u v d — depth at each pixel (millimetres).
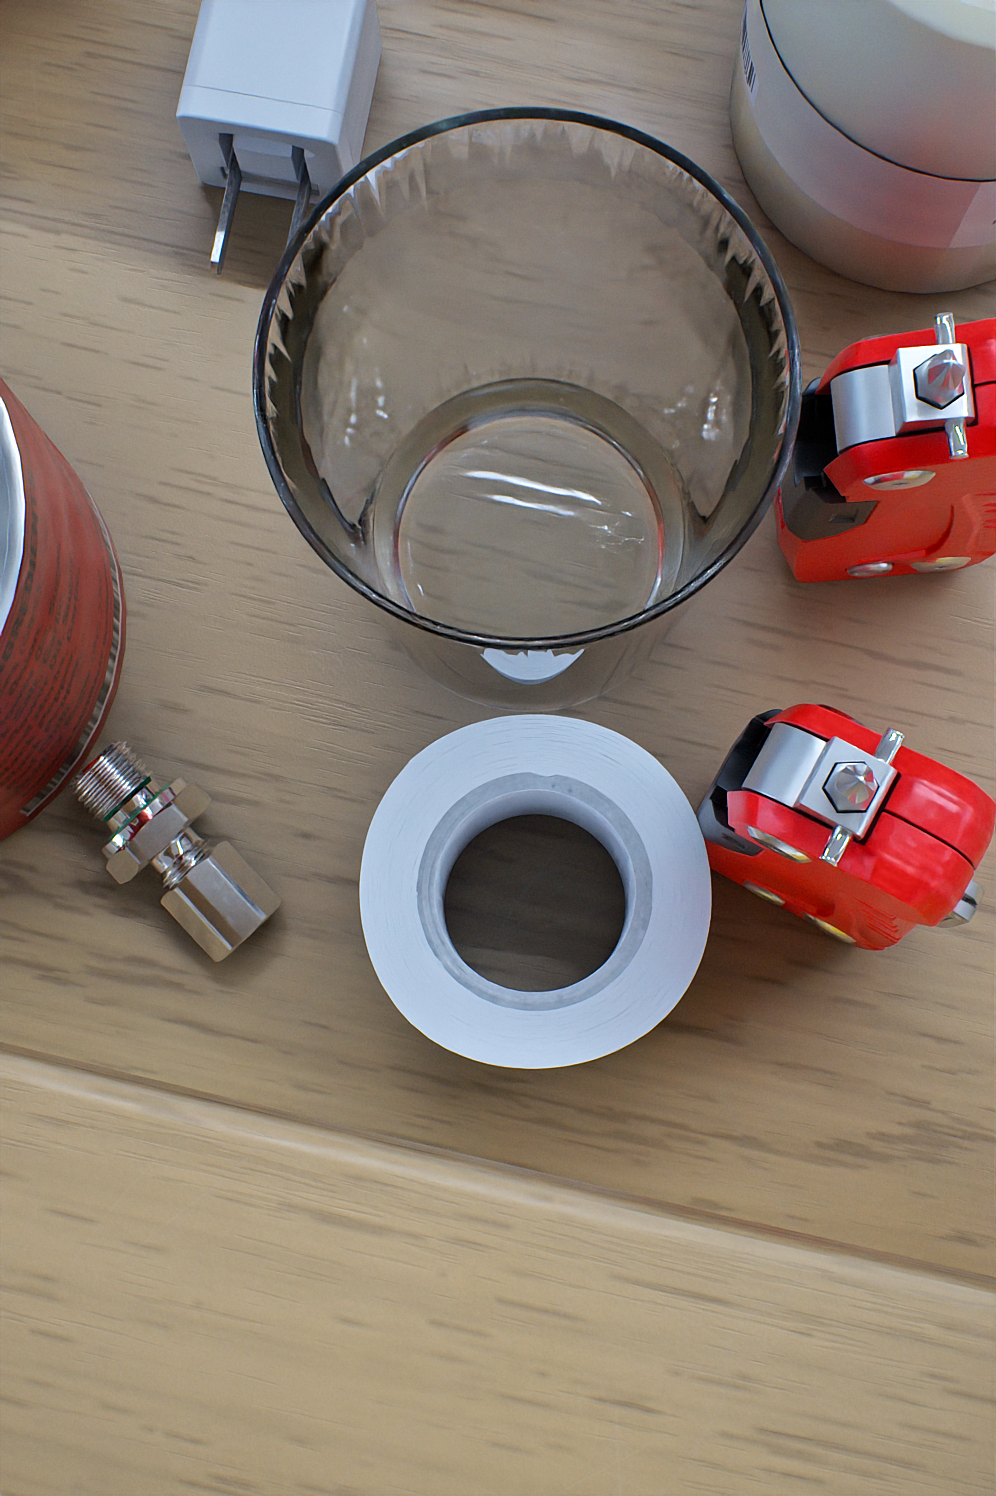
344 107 510
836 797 416
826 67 453
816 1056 534
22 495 433
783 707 539
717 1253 293
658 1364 292
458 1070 534
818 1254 294
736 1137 532
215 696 540
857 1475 291
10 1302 293
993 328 430
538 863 537
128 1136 295
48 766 513
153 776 528
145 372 546
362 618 541
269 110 508
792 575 542
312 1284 293
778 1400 292
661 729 539
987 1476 291
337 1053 534
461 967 485
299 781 539
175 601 542
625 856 496
